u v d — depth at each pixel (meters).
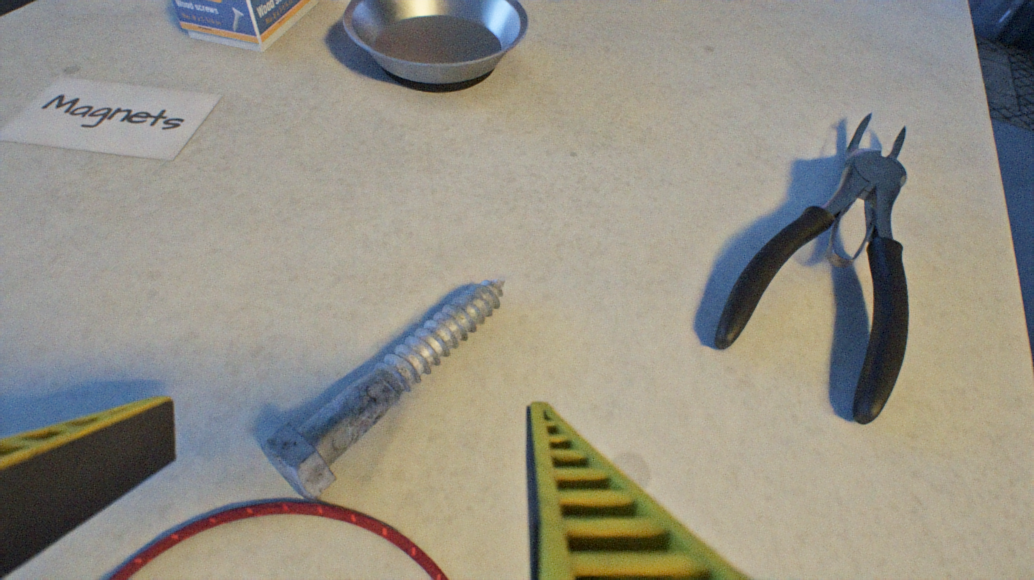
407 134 0.302
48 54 0.328
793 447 0.204
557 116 0.321
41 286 0.225
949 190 0.305
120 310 0.220
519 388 0.211
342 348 0.217
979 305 0.253
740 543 0.181
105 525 0.171
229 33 0.335
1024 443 0.210
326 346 0.217
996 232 0.286
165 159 0.276
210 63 0.332
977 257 0.273
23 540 0.088
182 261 0.238
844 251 0.269
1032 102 1.797
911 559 0.181
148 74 0.321
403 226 0.259
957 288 0.259
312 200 0.266
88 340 0.211
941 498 0.195
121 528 0.171
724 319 0.222
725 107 0.339
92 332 0.213
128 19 0.358
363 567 0.169
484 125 0.311
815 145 0.322
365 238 0.253
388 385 0.191
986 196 0.304
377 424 0.198
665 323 0.235
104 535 0.169
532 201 0.275
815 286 0.253
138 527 0.171
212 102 0.307
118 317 0.218
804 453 0.202
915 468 0.201
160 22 0.358
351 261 0.244
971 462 0.204
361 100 0.318
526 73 0.347
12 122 0.286
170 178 0.269
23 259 0.232
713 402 0.213
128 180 0.266
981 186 0.309
